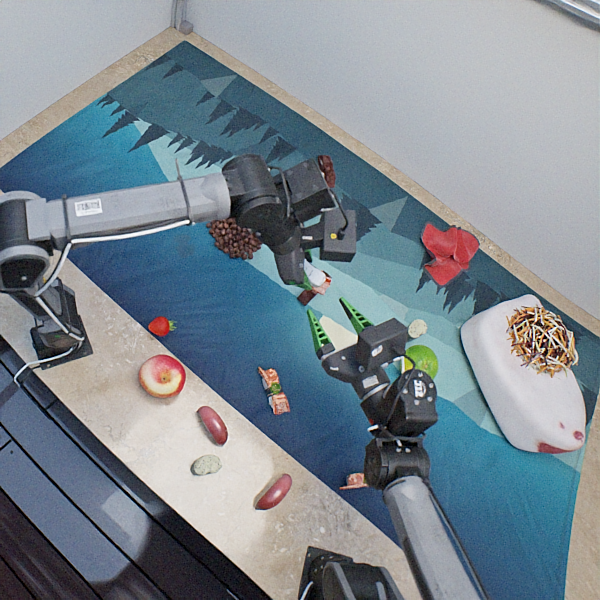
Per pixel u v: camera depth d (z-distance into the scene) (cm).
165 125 121.9
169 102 126.3
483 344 82.3
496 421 78.9
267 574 66.9
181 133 120.6
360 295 97.1
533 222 93.4
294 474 76.8
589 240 85.2
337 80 115.7
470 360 84.9
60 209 56.4
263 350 90.5
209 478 76.7
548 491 73.5
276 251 69.1
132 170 113.9
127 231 55.0
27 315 93.4
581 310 93.9
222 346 91.0
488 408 81.9
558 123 78.8
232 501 74.3
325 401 84.5
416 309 95.0
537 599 65.7
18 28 100.8
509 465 75.8
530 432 73.5
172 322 91.5
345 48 108.6
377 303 96.0
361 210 108.9
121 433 81.2
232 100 127.5
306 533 70.6
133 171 113.7
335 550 68.8
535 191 89.5
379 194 111.7
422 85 98.6
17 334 91.1
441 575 41.3
